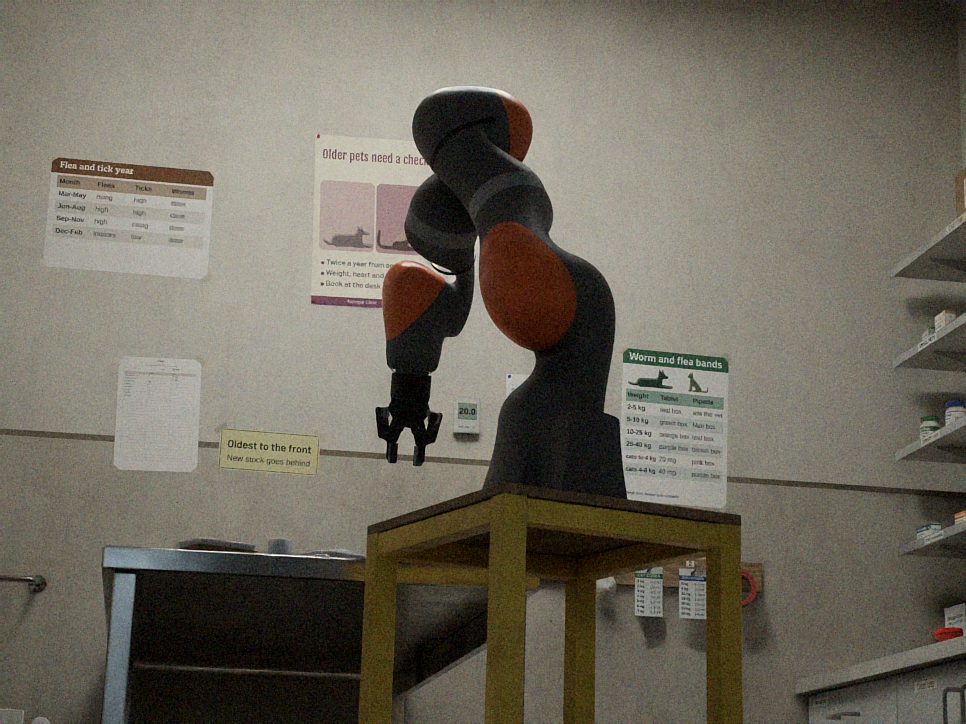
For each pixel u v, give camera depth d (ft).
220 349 16.241
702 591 16.367
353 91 17.059
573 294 9.890
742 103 17.762
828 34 18.113
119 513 15.735
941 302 17.635
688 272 17.234
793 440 17.019
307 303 16.487
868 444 17.145
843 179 17.762
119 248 16.292
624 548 10.240
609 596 16.219
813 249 17.525
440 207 11.065
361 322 16.536
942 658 13.488
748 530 16.726
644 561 10.052
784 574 16.687
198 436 16.016
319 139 16.879
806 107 17.877
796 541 16.784
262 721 15.535
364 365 16.445
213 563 10.489
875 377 17.322
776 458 16.946
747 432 16.956
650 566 10.123
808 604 16.660
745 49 17.908
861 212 17.712
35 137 16.401
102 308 16.138
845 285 17.495
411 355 11.524
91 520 15.679
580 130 17.383
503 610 8.765
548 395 9.774
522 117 10.879
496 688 8.685
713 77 17.772
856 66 18.084
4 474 15.641
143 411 15.982
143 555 10.429
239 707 15.528
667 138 17.528
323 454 16.179
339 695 15.702
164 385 16.070
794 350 17.239
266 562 10.545
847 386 17.248
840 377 17.257
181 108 16.714
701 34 17.860
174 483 15.881
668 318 17.086
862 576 16.819
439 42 17.336
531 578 10.804
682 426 16.851
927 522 17.062
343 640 13.381
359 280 16.624
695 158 17.530
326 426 16.247
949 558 17.015
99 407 15.925
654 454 16.737
